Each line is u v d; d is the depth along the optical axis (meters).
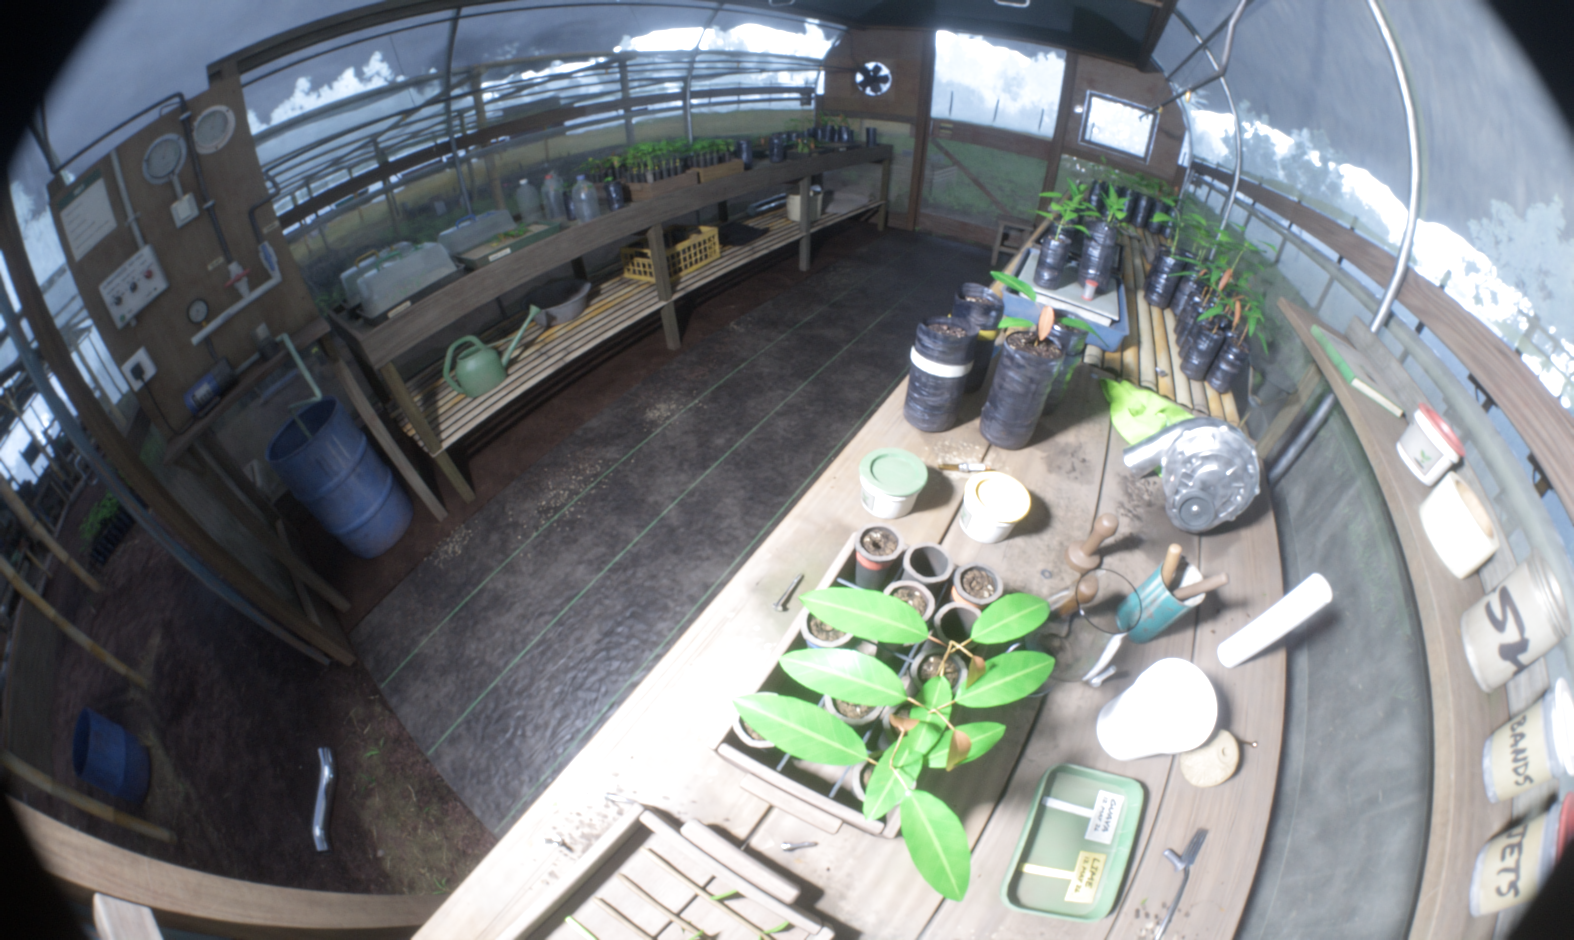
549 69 3.465
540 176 6.669
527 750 1.042
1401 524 0.200
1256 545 0.566
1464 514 0.135
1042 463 0.691
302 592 1.134
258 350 0.701
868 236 3.669
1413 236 0.274
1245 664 0.434
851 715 0.318
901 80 2.863
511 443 1.889
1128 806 0.339
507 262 1.360
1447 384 0.266
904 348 2.374
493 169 3.160
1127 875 0.291
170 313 0.441
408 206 7.694
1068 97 2.325
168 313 0.435
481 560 1.469
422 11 0.675
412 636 1.240
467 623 1.297
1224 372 0.827
